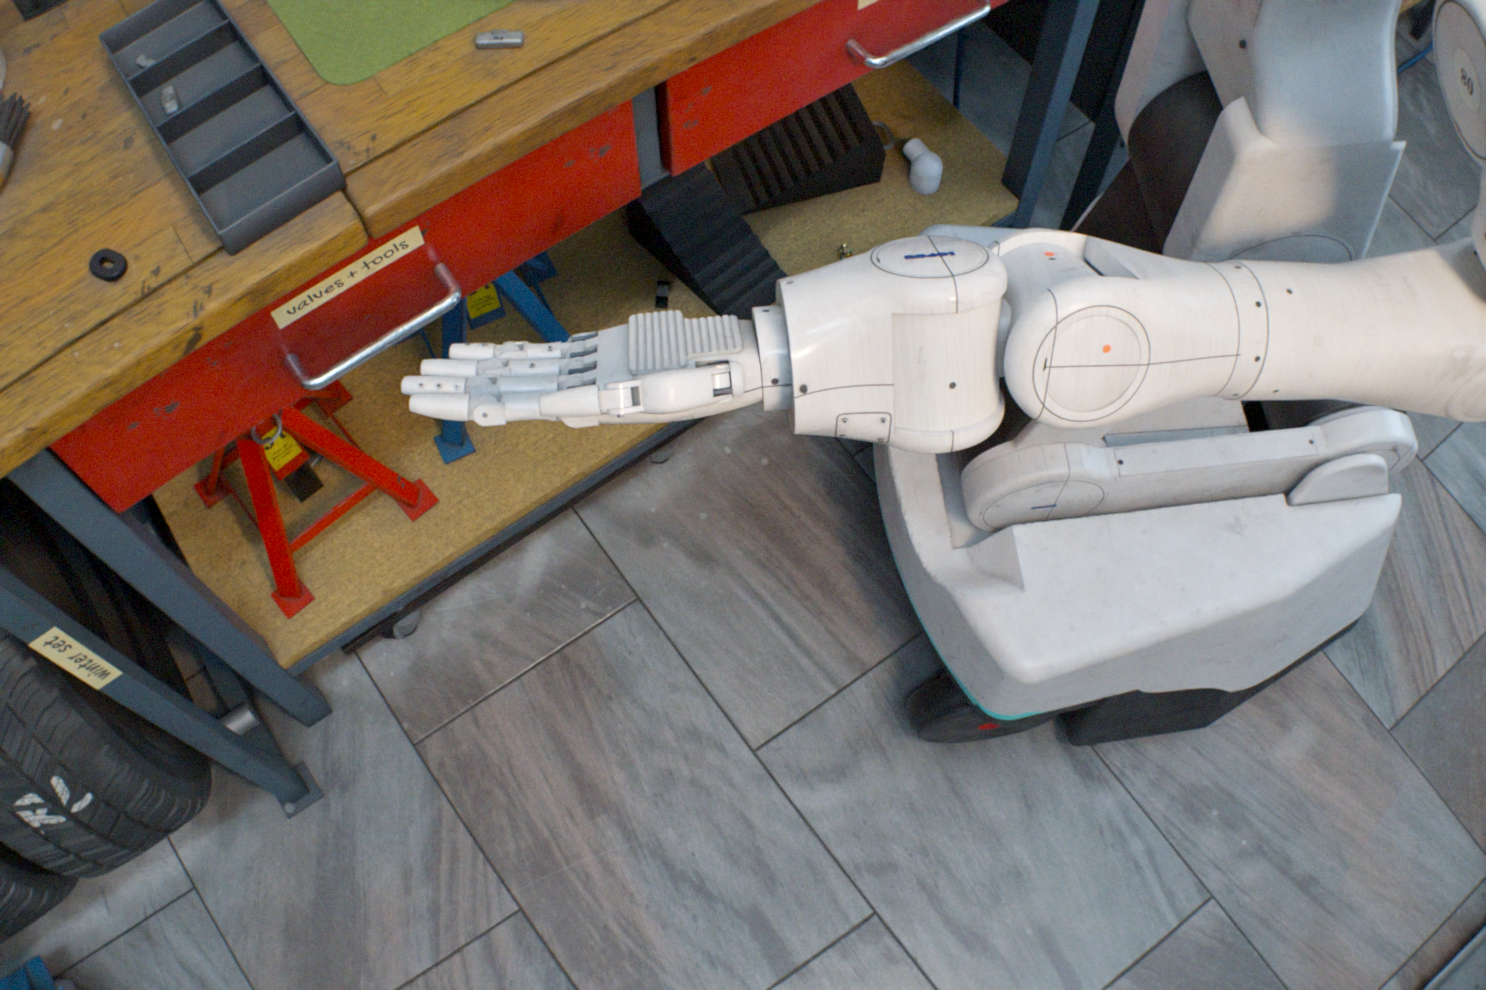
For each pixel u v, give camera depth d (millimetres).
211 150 908
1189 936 1487
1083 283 622
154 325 848
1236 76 797
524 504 1485
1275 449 1267
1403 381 690
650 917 1500
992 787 1567
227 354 930
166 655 1485
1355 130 767
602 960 1478
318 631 1419
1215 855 1528
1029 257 673
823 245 1634
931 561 1344
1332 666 1630
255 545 1460
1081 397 646
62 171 907
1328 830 1538
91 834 1122
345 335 1008
